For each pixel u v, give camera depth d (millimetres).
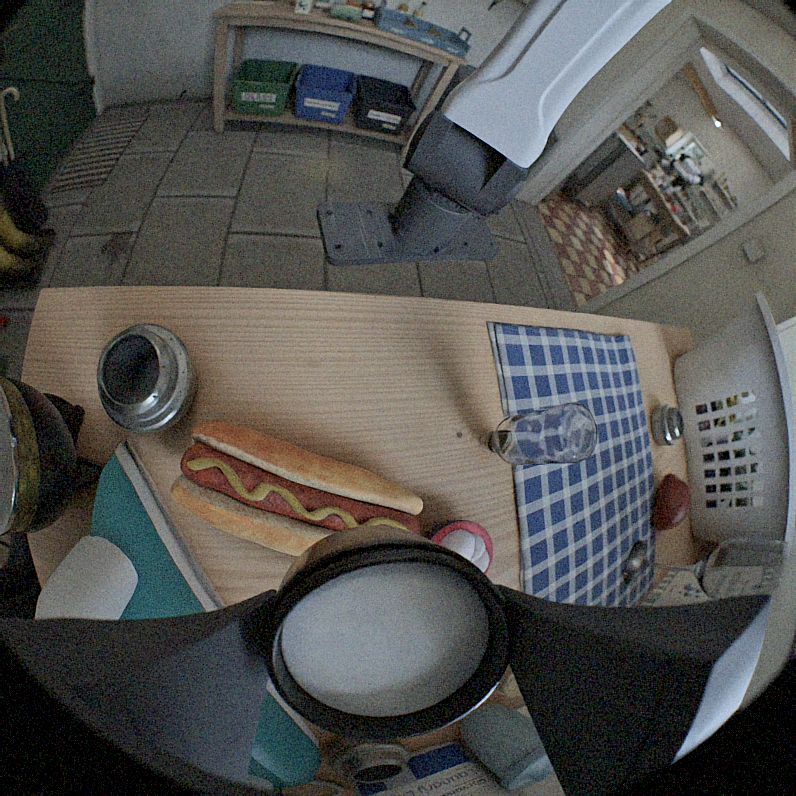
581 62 84
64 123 677
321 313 230
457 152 165
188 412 166
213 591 121
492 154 164
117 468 110
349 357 226
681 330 581
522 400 271
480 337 282
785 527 133
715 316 870
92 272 819
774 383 231
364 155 1654
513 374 278
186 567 114
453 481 220
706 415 370
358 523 145
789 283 502
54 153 707
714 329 876
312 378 209
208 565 132
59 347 130
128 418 125
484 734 87
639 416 353
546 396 287
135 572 74
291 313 220
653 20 658
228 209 1181
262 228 1217
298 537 129
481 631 55
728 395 326
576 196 2540
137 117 1110
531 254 1918
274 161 1381
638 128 3851
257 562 146
